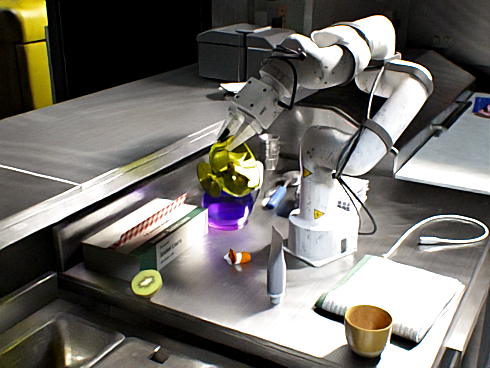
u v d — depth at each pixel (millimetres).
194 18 1992
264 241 1453
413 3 2994
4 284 1238
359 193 1598
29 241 1275
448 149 2087
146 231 1357
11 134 1280
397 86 1264
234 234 1487
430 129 2184
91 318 1248
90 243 1304
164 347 1160
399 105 1246
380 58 1329
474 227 1528
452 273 1319
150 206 1484
